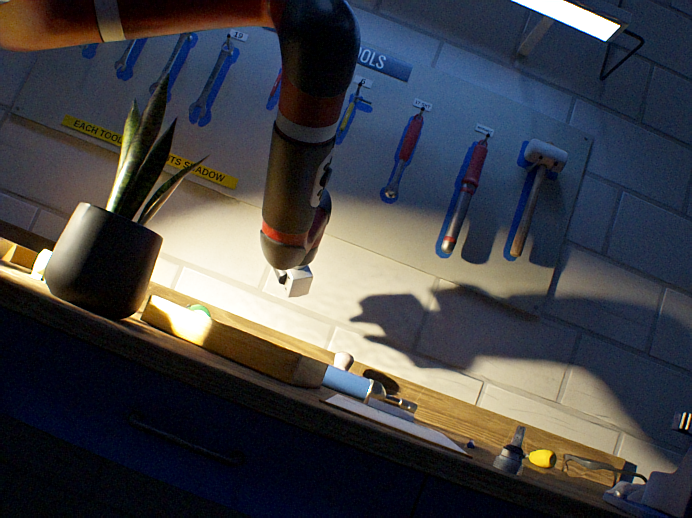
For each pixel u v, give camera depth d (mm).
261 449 715
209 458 674
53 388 706
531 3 1311
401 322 1428
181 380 689
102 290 755
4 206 1394
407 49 1526
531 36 1454
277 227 916
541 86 1542
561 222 1480
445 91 1505
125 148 851
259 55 1482
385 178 1461
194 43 1474
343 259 1438
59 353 712
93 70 1446
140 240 788
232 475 708
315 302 1419
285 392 729
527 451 1387
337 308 1421
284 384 862
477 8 1560
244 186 1433
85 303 756
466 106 1504
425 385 1410
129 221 775
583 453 1396
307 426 692
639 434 1433
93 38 756
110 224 764
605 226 1500
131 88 1447
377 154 1468
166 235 1415
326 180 854
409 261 1437
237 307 1404
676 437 1439
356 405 942
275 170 837
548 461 1142
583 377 1442
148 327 927
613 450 1422
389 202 1453
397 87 1497
